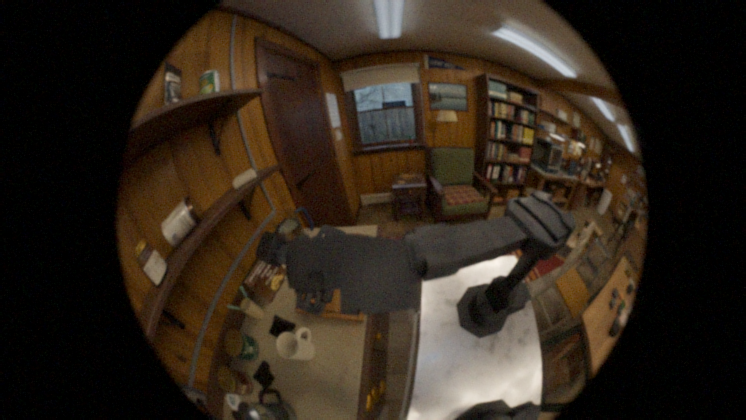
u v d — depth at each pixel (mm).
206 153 268
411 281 111
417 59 1223
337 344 330
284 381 199
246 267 463
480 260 123
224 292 315
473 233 134
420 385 238
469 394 169
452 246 121
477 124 1622
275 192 702
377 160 2136
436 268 113
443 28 574
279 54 460
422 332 383
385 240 120
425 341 356
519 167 1670
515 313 331
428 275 118
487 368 220
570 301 378
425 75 1356
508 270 479
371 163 2172
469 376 221
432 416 137
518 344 236
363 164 2184
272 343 302
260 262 453
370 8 361
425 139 1885
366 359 292
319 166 1225
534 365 138
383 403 435
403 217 2207
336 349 317
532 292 916
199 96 95
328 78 1229
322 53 928
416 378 260
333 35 658
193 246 151
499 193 2235
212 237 317
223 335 217
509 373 169
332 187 1495
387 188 2405
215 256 316
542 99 934
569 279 504
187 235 176
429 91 1476
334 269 112
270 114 569
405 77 1377
